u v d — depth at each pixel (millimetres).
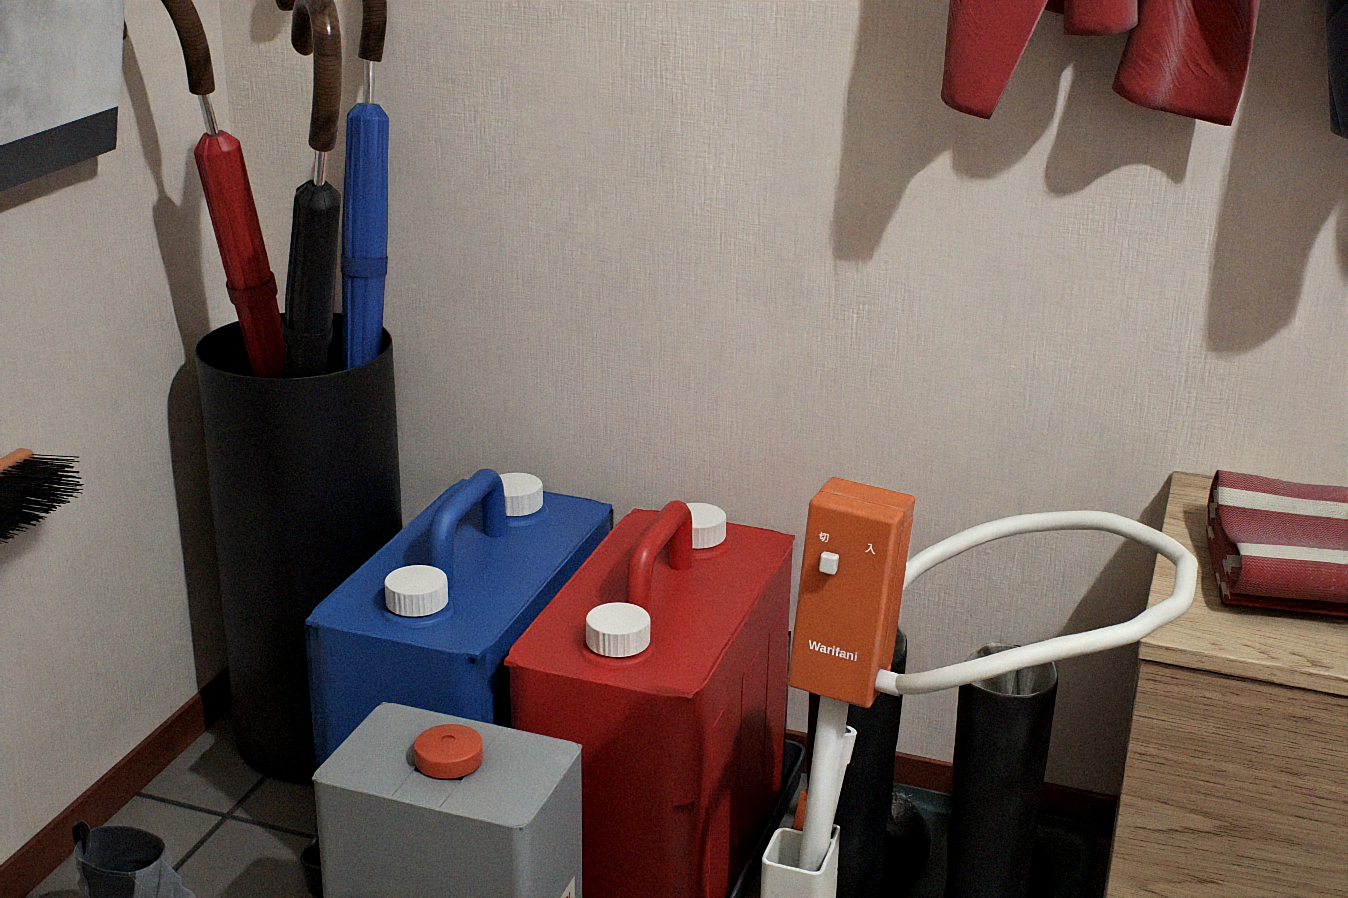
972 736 1429
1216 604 1383
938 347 1660
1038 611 1733
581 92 1684
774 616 1700
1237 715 1328
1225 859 1380
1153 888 1413
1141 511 1655
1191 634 1338
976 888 1489
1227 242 1530
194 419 1854
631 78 1661
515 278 1789
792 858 1322
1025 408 1654
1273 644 1326
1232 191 1512
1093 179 1548
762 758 1745
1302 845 1352
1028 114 1546
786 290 1691
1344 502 1445
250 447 1703
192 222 1796
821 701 1244
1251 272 1533
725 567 1685
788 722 1888
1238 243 1527
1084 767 1784
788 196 1653
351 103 1775
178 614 1881
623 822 1538
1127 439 1632
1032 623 1740
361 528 1767
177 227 1772
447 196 1779
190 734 1926
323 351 1670
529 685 1514
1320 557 1338
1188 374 1588
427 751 1368
